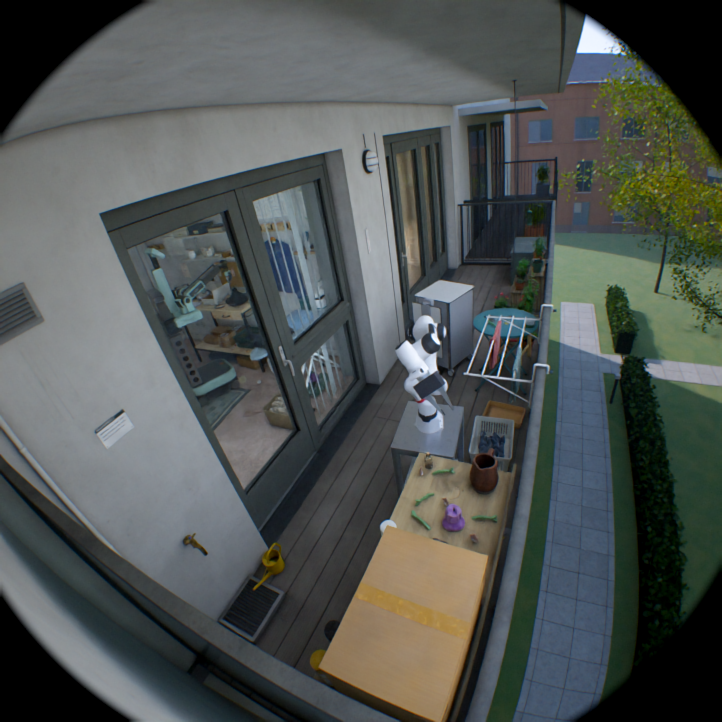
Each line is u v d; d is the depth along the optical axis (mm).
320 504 2804
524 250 5291
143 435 1593
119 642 855
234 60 986
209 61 932
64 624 466
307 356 2977
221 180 1998
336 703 413
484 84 2825
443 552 1119
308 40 944
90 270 1306
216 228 4128
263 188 2307
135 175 1403
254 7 625
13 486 1062
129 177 1382
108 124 1260
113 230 1524
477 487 1651
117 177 1338
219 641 499
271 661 468
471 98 4334
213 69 1028
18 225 1057
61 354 1248
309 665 1866
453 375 3911
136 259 5059
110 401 1440
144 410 1586
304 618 2098
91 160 1235
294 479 3014
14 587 381
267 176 2318
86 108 1008
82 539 689
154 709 375
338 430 3482
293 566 2403
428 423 2283
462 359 3966
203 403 4193
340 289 3364
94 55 601
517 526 1264
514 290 4796
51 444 1240
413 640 918
